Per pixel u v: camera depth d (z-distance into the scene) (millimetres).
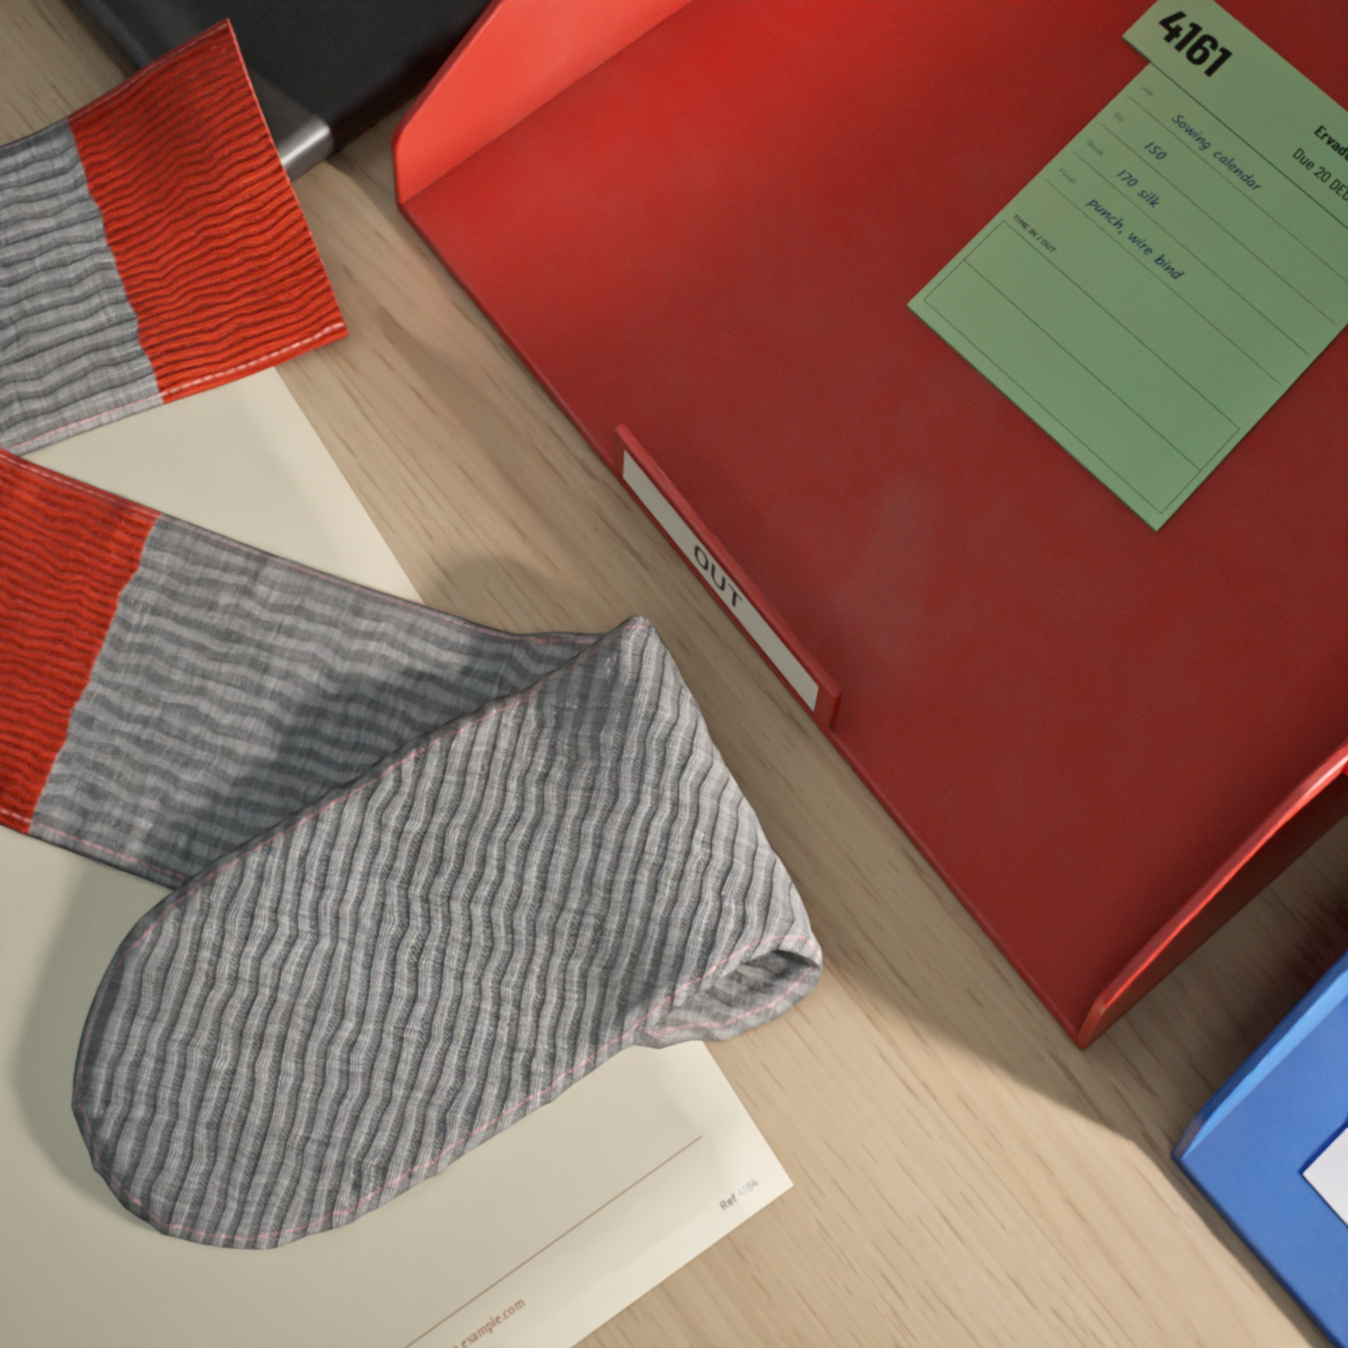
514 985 584
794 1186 577
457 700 614
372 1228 570
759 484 639
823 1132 582
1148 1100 588
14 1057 582
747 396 648
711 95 682
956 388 651
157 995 583
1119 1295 571
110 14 670
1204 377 654
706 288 660
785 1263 571
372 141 677
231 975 585
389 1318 563
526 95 670
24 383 639
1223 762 615
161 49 666
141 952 587
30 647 614
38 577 621
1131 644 626
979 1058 590
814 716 617
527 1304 565
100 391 640
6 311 647
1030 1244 575
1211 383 653
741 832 592
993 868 603
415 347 655
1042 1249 574
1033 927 598
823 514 636
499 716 606
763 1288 569
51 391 639
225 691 612
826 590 629
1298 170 679
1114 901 601
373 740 609
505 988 584
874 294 661
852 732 615
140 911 596
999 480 642
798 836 609
